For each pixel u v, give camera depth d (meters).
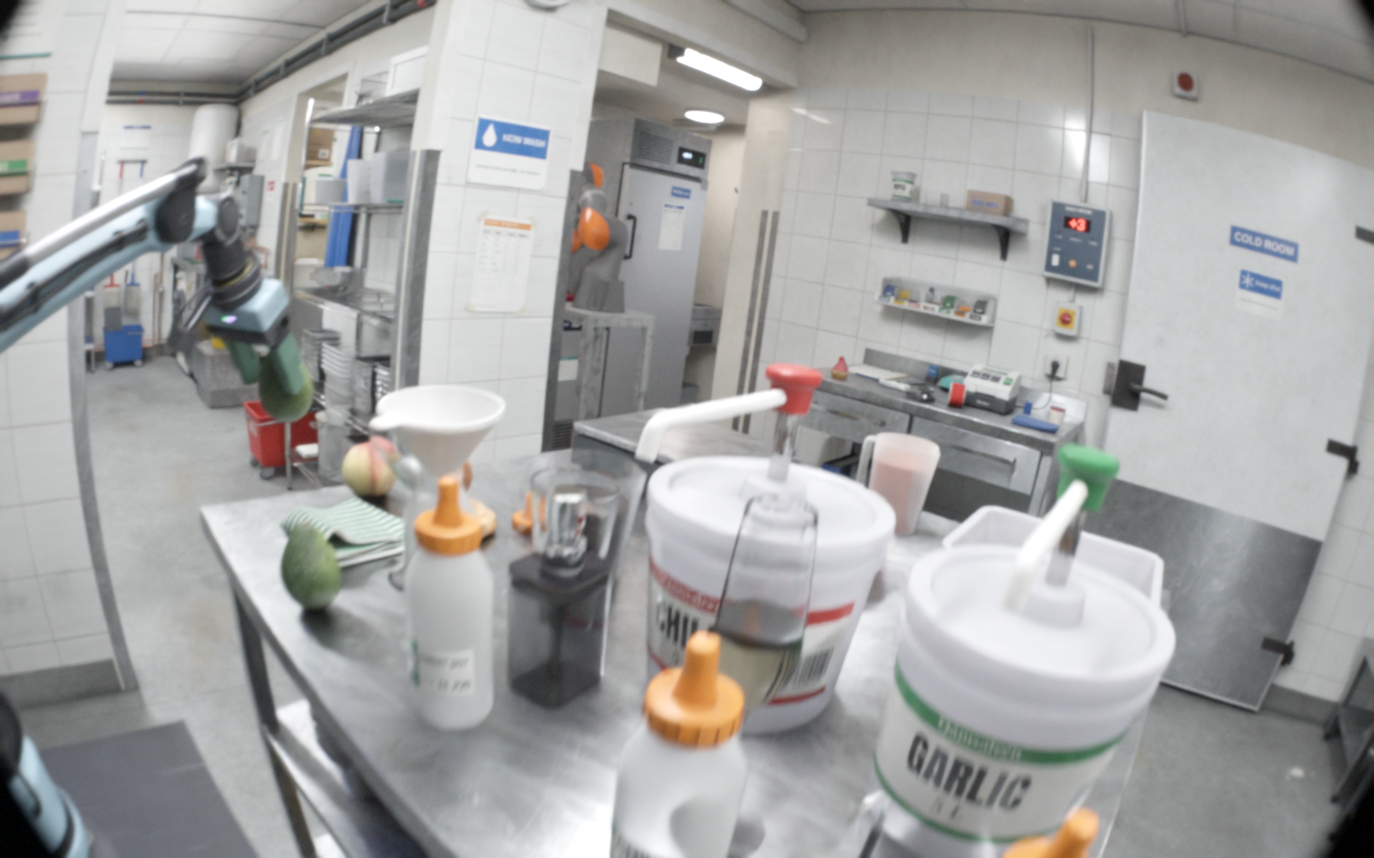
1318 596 1.771
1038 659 0.378
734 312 3.468
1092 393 2.418
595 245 3.294
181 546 2.280
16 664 1.091
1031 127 2.449
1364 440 1.640
